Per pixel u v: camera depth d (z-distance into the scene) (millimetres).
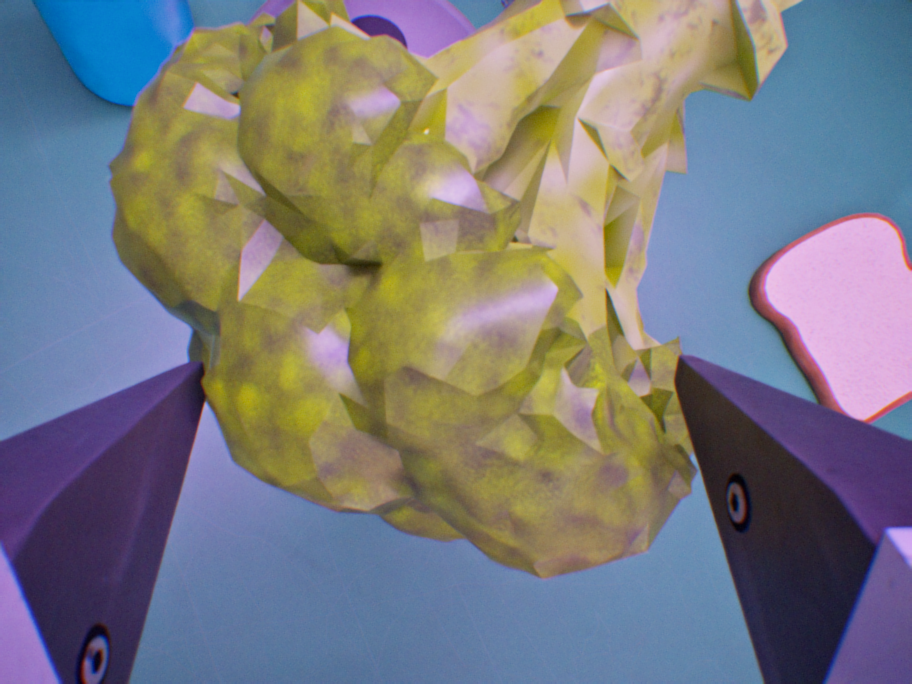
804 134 486
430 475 112
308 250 119
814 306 444
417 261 110
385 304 107
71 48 370
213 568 372
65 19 344
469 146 125
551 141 147
